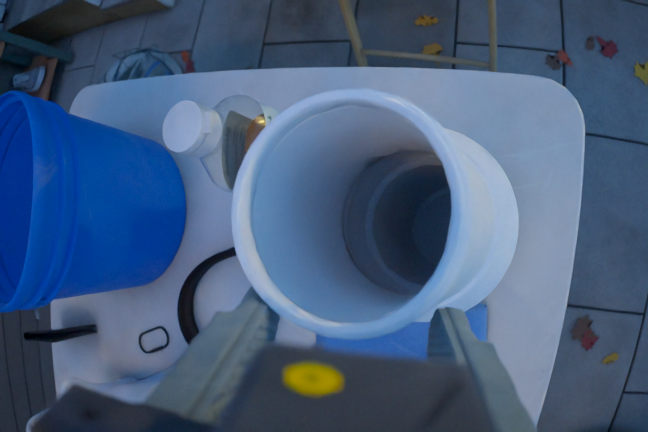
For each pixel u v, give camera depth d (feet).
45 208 1.101
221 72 1.771
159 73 3.020
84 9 5.057
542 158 1.297
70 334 1.864
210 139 0.951
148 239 1.598
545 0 3.484
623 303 3.153
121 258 1.502
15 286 1.431
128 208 1.473
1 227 1.537
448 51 3.833
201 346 0.392
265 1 4.607
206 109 0.946
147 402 0.293
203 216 1.762
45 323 5.500
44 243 1.139
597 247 3.281
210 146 0.965
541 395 1.252
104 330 1.985
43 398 5.342
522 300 1.301
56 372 2.183
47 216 1.133
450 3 3.833
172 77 1.875
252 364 0.185
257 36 4.613
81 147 1.307
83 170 1.284
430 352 0.557
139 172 1.556
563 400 3.291
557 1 3.438
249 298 0.526
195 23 4.978
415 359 0.201
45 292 1.261
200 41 4.924
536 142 1.306
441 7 3.866
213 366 0.361
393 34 4.038
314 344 0.215
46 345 5.502
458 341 0.463
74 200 1.235
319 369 0.182
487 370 0.396
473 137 1.383
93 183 1.318
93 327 2.021
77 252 1.285
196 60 4.923
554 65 3.454
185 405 0.298
